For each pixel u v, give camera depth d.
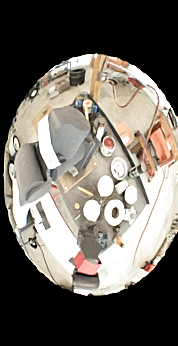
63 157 0.126
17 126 1.378
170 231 1.681
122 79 2.311
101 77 0.485
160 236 1.564
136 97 2.311
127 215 0.583
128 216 0.568
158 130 0.769
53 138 0.088
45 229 0.515
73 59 1.353
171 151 0.727
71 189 0.616
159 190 1.759
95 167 0.650
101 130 0.531
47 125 0.087
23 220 0.151
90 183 0.645
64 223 0.564
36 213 0.349
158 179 1.803
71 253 0.525
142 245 1.451
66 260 0.501
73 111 0.114
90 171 0.640
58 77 1.993
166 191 1.824
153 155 1.100
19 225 0.128
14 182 0.089
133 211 0.568
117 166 0.687
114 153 0.715
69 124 0.090
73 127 0.096
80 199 0.616
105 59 0.268
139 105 2.211
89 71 2.274
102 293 0.937
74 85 1.866
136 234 1.481
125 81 2.498
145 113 2.189
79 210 0.601
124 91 2.219
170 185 1.917
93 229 0.549
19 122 1.412
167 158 0.783
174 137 0.535
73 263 0.498
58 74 1.753
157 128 0.845
